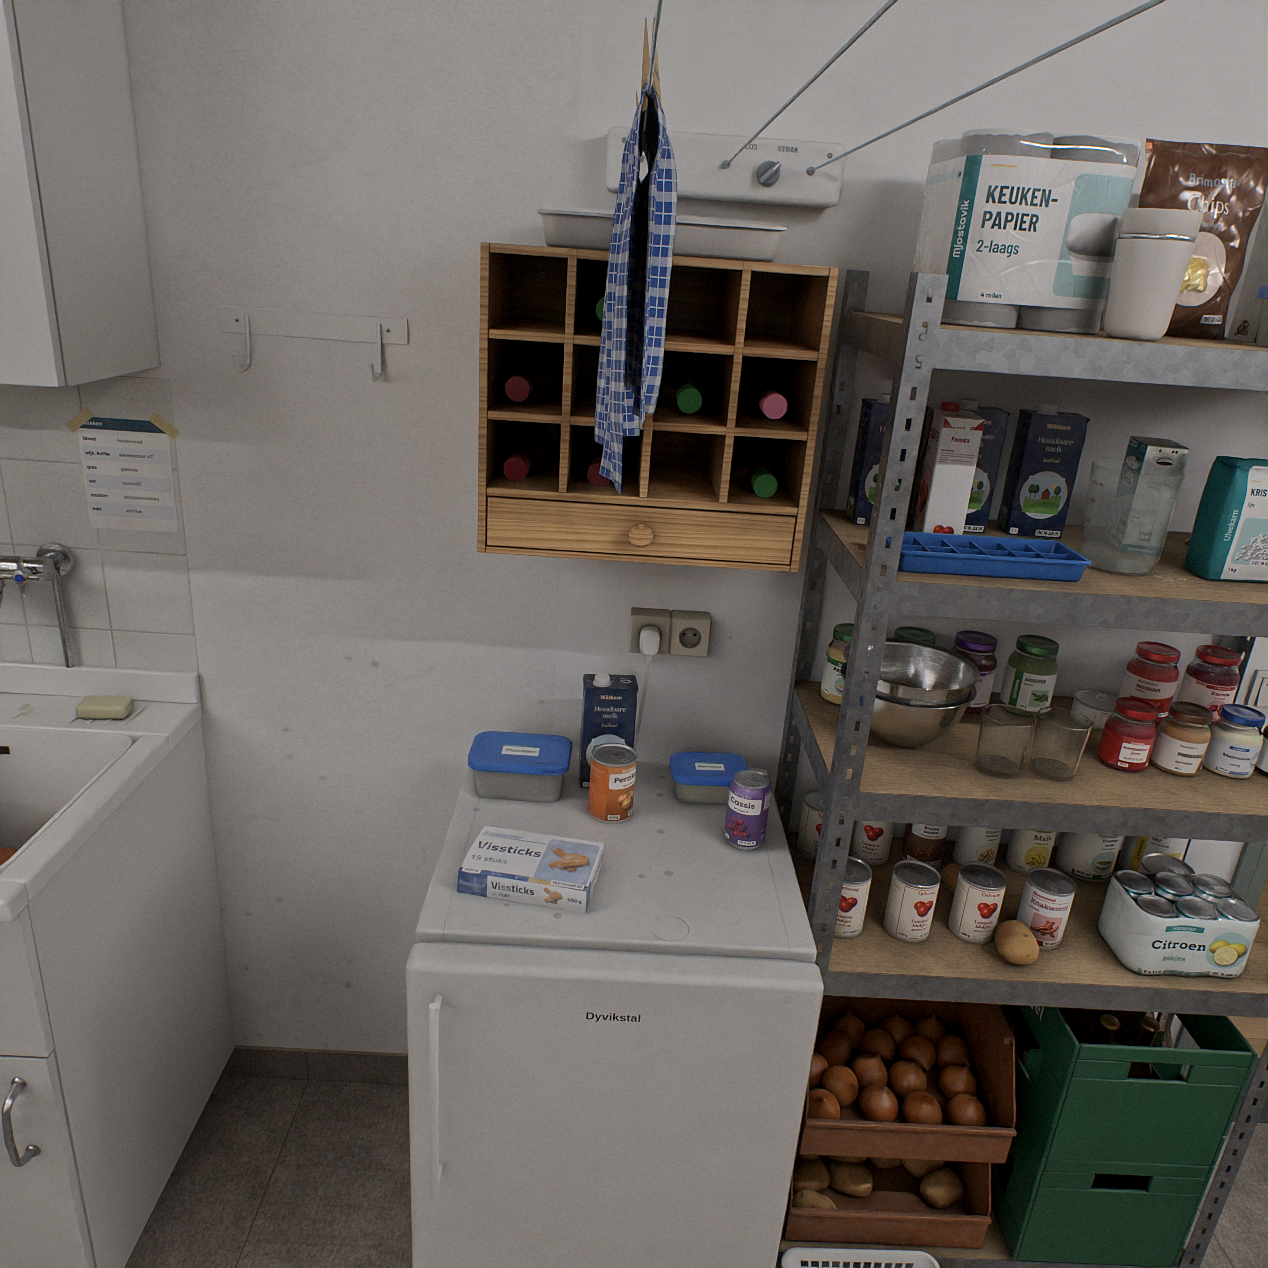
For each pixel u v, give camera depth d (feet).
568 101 4.709
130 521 5.452
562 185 4.843
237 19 4.581
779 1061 4.285
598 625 5.693
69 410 5.234
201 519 5.454
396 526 5.473
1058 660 5.784
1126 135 4.772
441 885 4.587
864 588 4.233
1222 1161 5.420
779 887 4.753
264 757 6.001
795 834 6.121
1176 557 4.895
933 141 4.778
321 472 5.360
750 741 5.973
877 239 4.939
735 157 4.617
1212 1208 5.552
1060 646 5.752
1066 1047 5.193
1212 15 4.589
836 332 5.102
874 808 4.596
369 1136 6.509
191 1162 6.238
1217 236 4.387
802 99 4.710
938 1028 6.180
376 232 4.919
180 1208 5.940
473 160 4.801
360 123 4.741
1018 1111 5.710
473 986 4.130
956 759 4.943
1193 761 4.885
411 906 6.405
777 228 4.152
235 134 4.756
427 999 4.154
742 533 4.578
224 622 5.678
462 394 5.211
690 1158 4.494
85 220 4.347
